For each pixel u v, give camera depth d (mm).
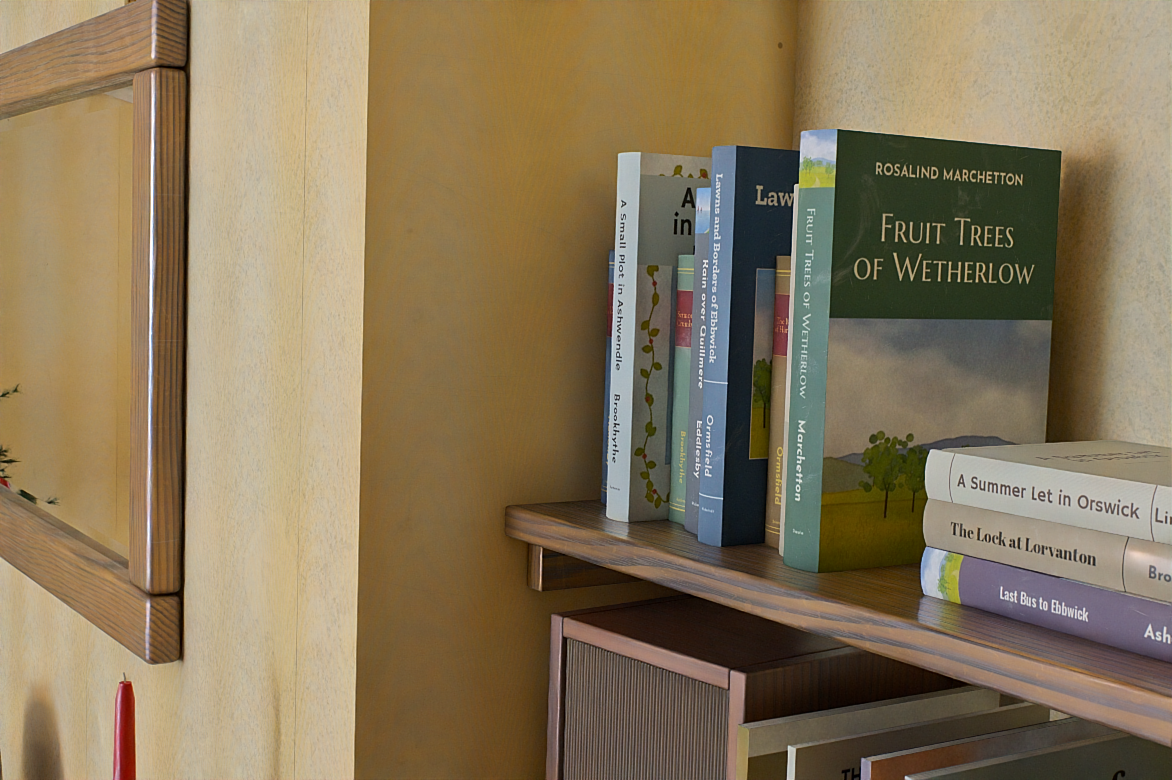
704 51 1171
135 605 1352
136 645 1352
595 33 1118
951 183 924
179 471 1331
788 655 990
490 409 1097
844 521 900
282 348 1154
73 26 1487
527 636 1129
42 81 1578
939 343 930
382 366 1049
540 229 1107
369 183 1033
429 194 1058
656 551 956
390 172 1041
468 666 1104
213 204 1269
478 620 1106
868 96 1153
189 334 1322
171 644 1339
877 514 914
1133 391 964
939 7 1093
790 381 933
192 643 1328
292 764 1151
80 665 1614
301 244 1122
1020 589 781
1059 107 1008
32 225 1692
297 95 1123
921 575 841
